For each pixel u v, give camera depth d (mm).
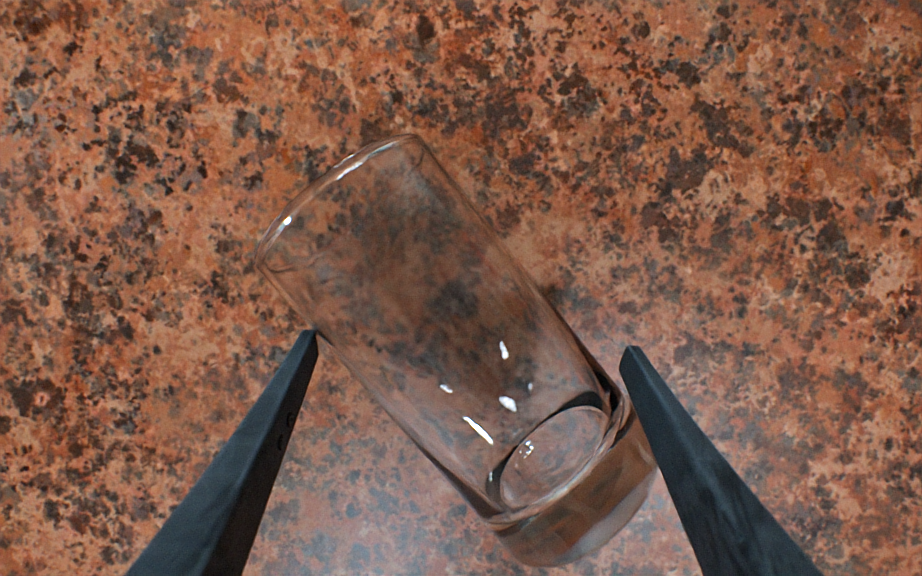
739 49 169
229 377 174
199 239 172
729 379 173
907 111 169
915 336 172
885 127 170
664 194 171
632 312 172
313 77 170
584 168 171
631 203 171
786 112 170
